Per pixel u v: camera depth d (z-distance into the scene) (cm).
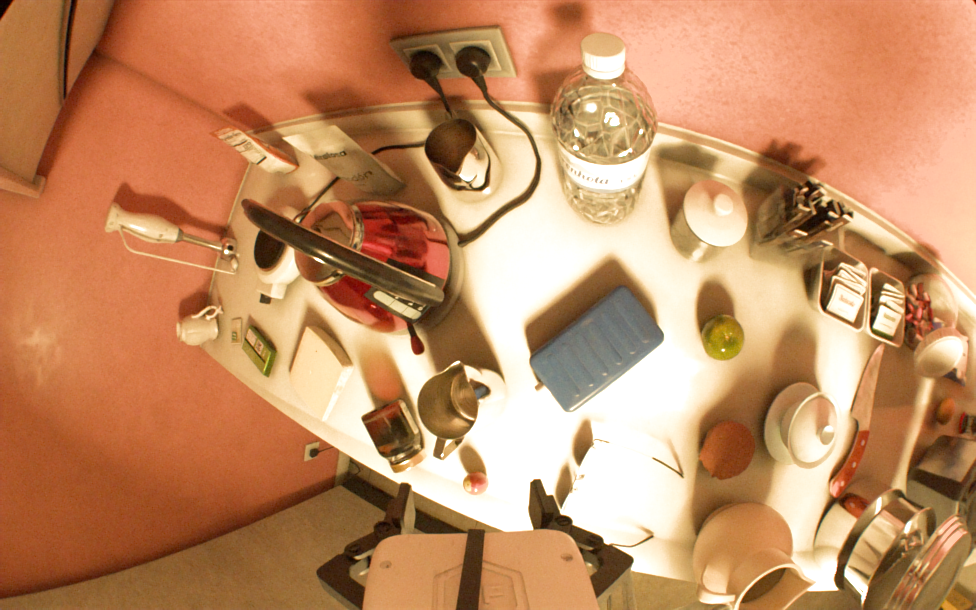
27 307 18.6
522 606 9.9
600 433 41.8
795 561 29.8
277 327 60.2
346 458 152.8
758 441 35.0
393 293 33.1
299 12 24.8
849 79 12.1
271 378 60.0
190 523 67.9
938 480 13.6
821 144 22.5
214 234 67.5
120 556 38.0
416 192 52.3
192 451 70.8
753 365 36.2
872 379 28.3
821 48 11.7
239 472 90.2
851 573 17.6
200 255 65.1
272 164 57.3
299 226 24.8
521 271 46.3
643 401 40.5
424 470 48.6
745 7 13.3
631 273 42.0
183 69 32.0
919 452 21.9
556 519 17.4
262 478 101.5
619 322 38.9
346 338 54.3
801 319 34.1
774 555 21.3
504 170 48.1
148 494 53.5
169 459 62.3
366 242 33.6
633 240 42.1
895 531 13.8
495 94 40.9
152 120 37.8
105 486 39.2
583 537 16.1
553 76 33.9
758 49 16.9
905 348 25.9
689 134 34.7
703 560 28.3
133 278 47.2
